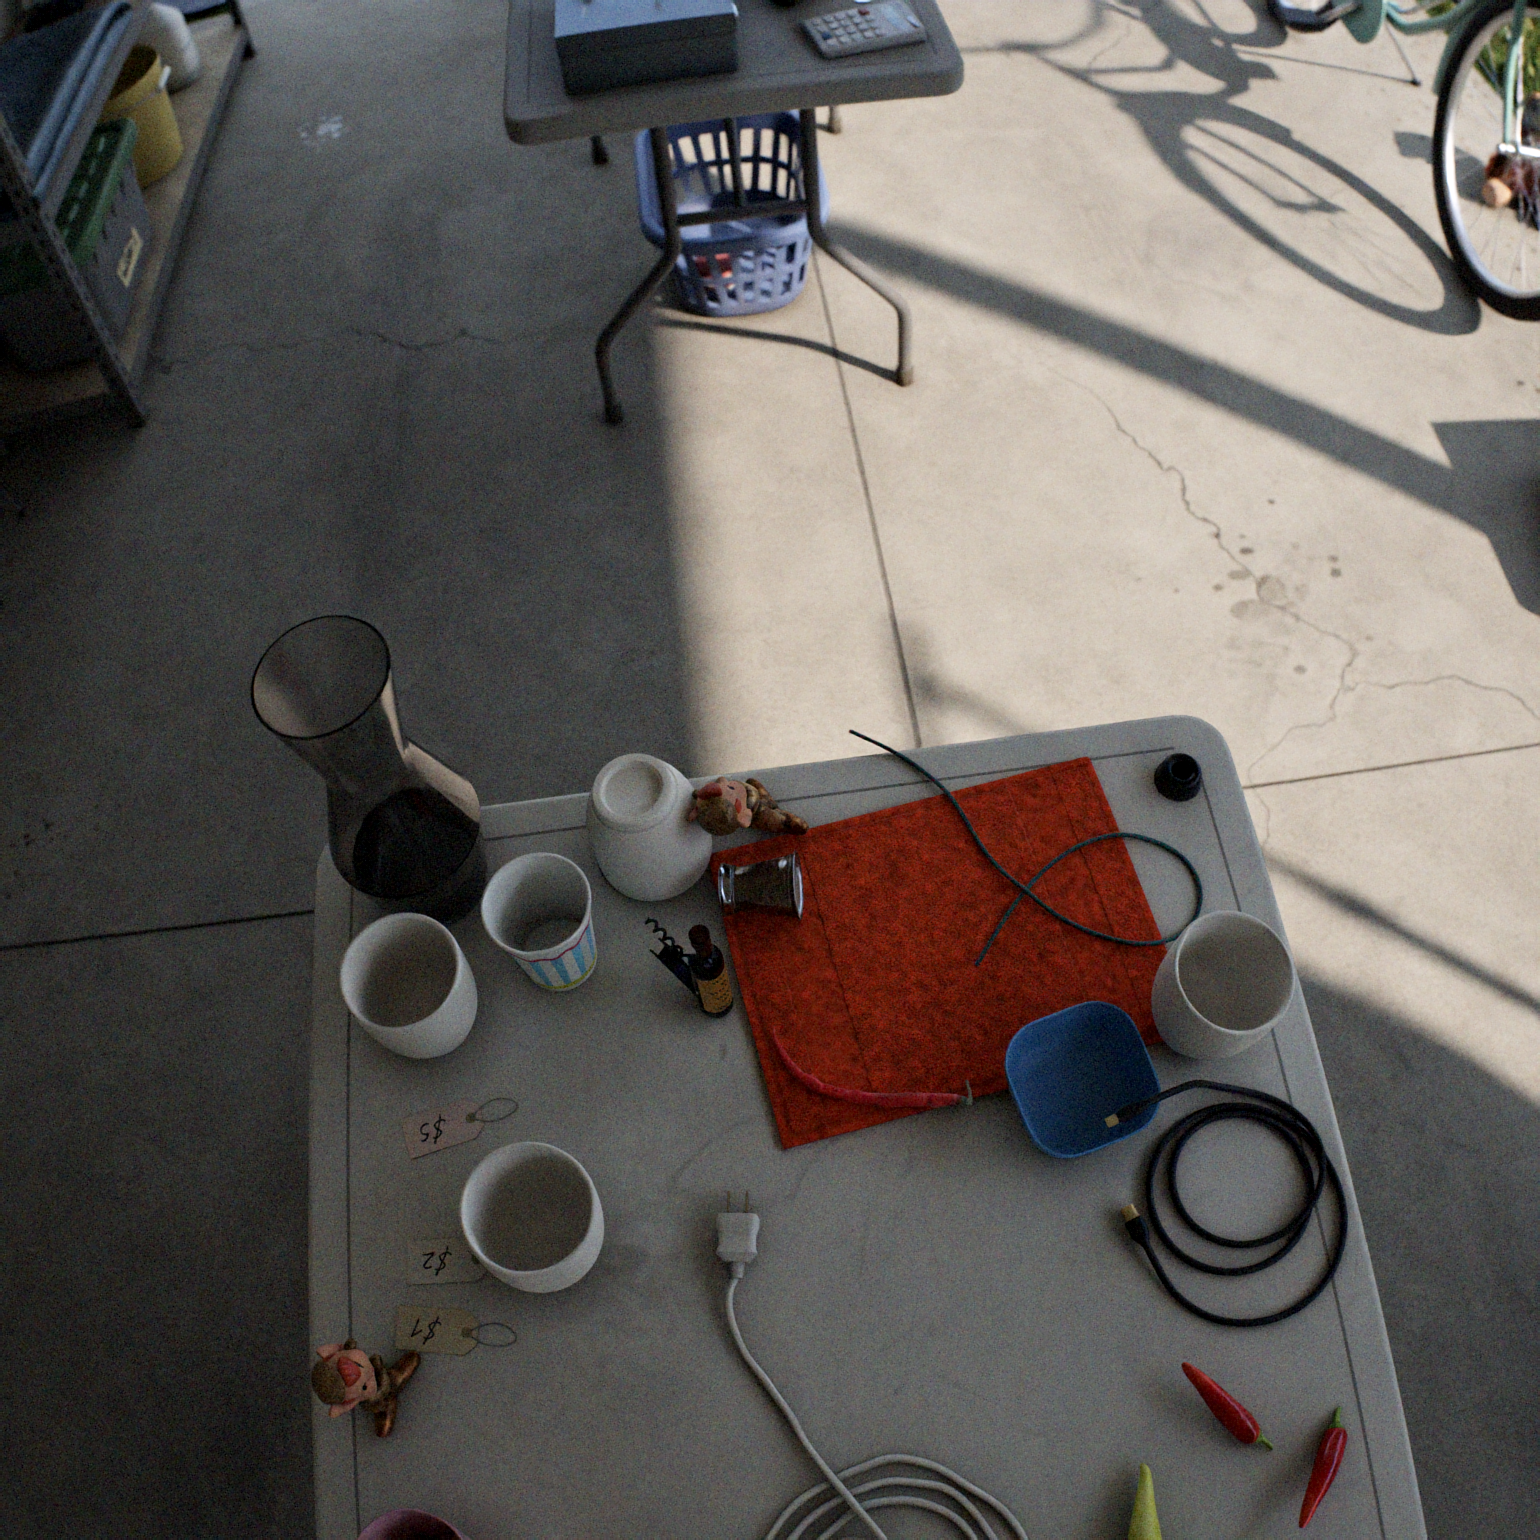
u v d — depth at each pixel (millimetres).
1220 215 2585
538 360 2479
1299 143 2716
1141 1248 910
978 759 1117
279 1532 1496
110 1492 1522
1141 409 2310
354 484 2356
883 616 2119
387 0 3336
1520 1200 1583
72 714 2154
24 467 2484
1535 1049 1683
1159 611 2089
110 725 2135
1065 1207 930
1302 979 1770
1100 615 2093
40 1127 1787
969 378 2372
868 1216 939
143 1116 1789
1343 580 2097
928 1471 846
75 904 1969
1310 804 1901
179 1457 1547
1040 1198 935
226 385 2534
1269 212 2587
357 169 2884
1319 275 2479
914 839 1080
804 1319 905
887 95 1667
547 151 2842
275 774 2059
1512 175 2527
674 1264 931
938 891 1056
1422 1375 1488
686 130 2530
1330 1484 792
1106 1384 864
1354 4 2539
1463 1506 1397
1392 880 1830
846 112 2837
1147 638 2065
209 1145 1763
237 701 2136
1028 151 2724
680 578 2186
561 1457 867
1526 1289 1523
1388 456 2227
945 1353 886
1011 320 2445
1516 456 2215
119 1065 1830
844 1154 963
